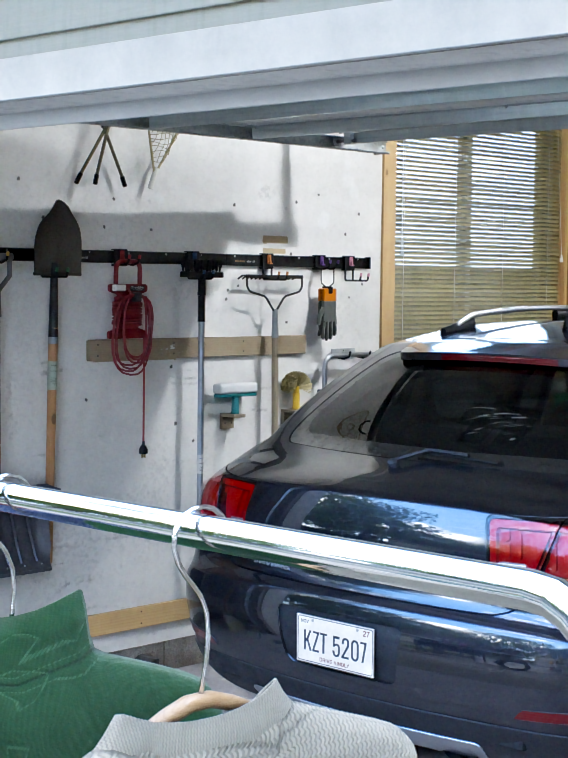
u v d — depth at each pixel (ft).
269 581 15.885
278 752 3.701
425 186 25.547
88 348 20.488
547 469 14.826
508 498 14.420
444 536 14.469
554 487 14.504
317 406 17.727
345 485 15.454
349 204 24.024
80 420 20.492
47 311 20.018
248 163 22.438
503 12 9.955
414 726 14.778
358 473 15.637
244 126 19.985
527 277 27.725
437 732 14.626
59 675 4.188
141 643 21.451
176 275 21.562
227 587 16.363
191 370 21.853
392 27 10.598
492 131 19.785
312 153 23.377
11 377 19.670
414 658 14.464
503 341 17.235
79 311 20.388
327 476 15.785
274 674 15.944
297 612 15.505
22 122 14.659
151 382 21.337
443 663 14.273
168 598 21.765
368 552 3.183
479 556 14.229
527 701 13.860
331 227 23.759
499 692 13.988
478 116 17.587
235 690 20.810
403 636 14.544
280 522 15.900
